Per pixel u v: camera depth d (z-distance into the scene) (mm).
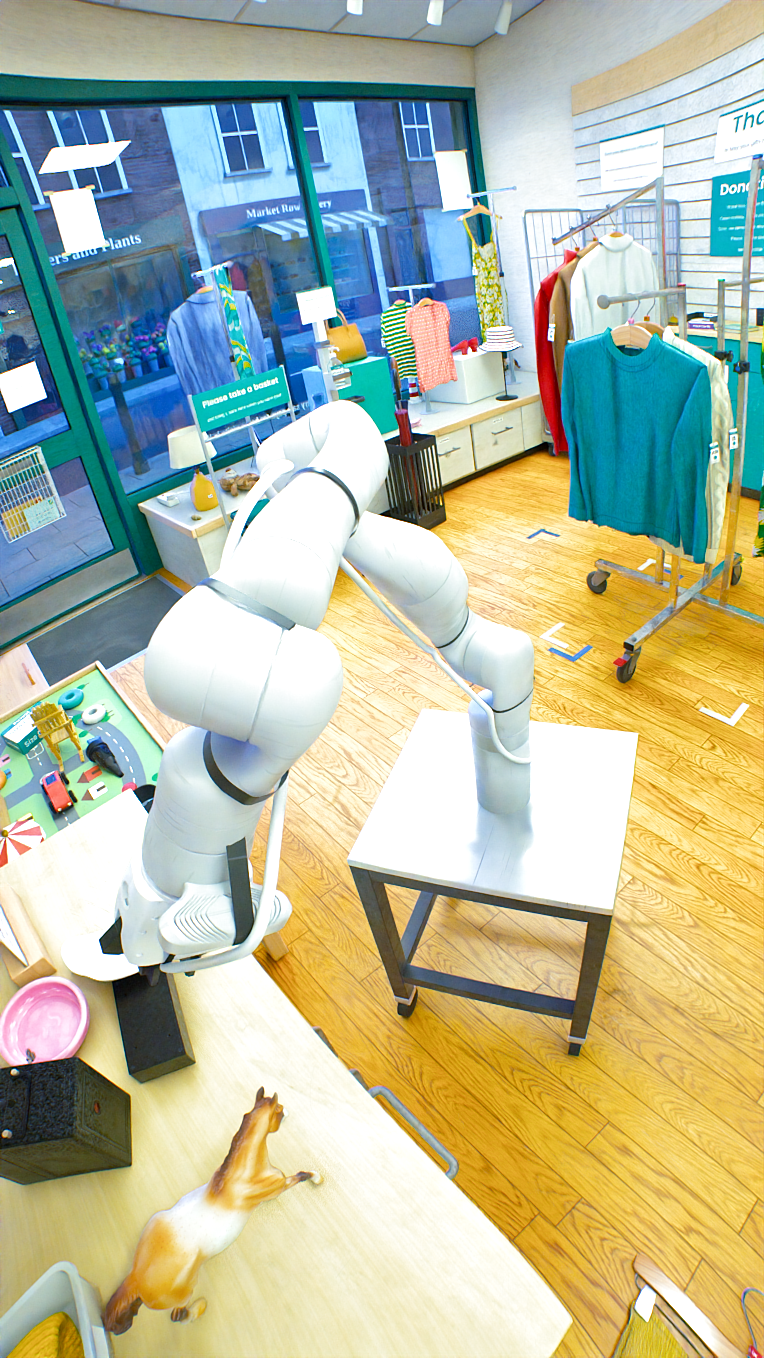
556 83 3031
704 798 1706
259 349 3161
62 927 771
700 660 2186
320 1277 426
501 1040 1287
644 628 2133
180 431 2913
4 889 789
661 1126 1058
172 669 311
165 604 3234
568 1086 1172
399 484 3273
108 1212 482
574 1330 835
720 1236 891
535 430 4029
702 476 1532
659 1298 847
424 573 689
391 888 1671
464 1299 401
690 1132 1034
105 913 783
